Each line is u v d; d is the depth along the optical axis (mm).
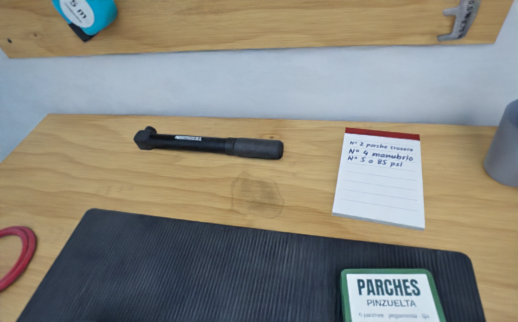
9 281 367
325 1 346
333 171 415
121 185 458
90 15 375
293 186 408
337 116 499
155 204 424
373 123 464
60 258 385
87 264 373
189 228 386
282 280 325
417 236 337
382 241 339
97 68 527
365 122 468
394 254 325
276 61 443
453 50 375
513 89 397
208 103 538
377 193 372
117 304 334
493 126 425
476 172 379
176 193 431
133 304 332
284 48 424
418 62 397
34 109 661
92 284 354
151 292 338
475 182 370
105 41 455
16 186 492
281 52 430
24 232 415
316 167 424
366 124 465
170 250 369
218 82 496
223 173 443
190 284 337
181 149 473
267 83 477
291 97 489
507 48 359
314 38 384
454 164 392
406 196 363
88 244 392
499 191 357
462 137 420
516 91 398
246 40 407
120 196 443
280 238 358
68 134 565
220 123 518
